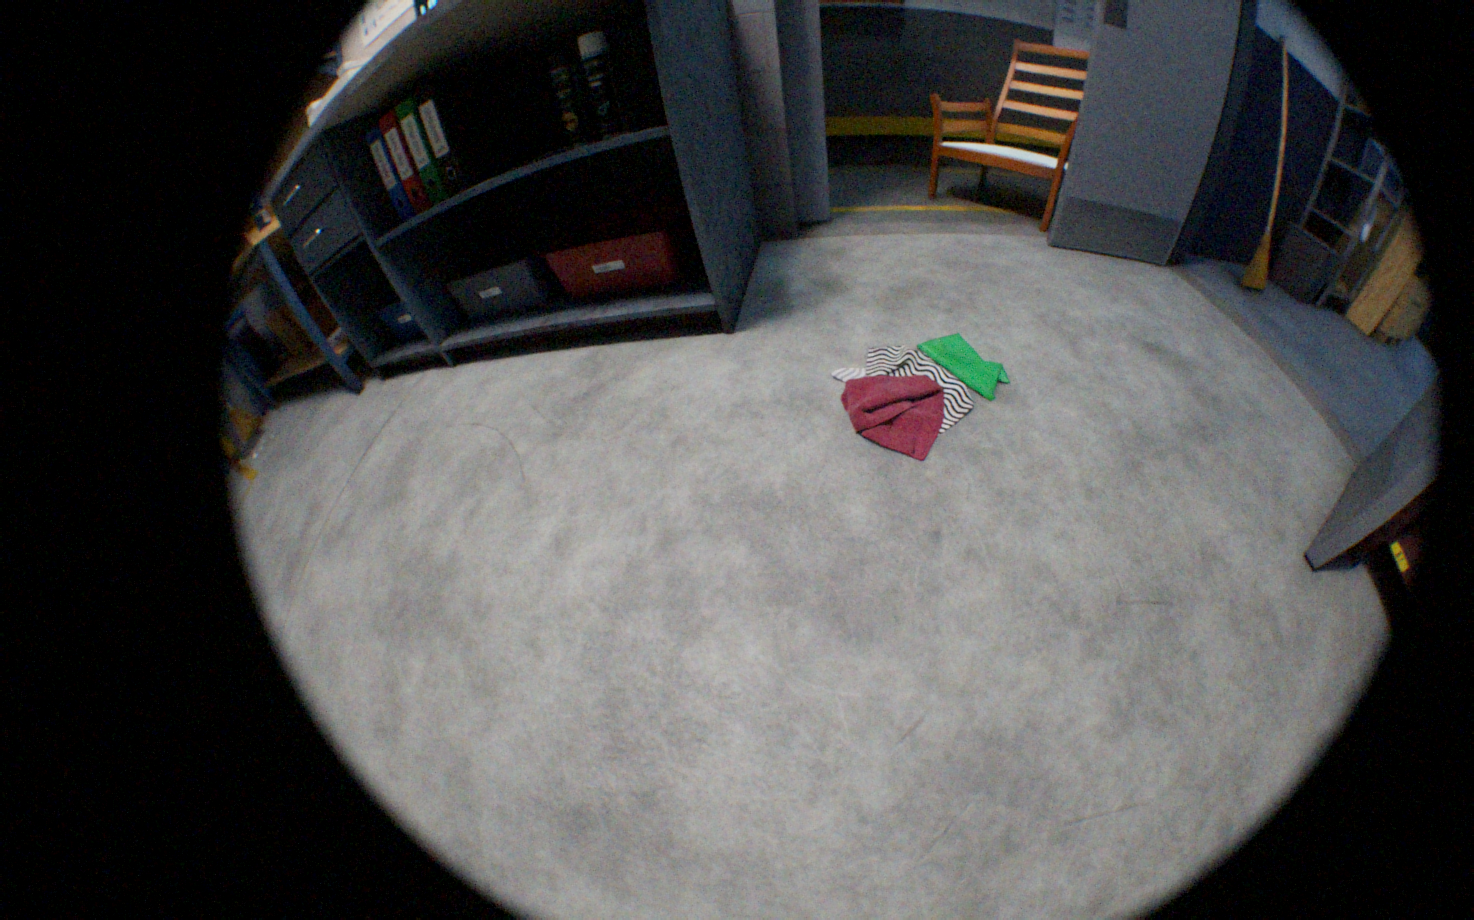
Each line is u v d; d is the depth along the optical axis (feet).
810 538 1.720
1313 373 2.348
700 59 1.996
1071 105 6.849
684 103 1.821
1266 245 3.332
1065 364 2.567
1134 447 1.968
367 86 0.873
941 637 1.354
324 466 1.937
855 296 3.372
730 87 2.860
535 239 3.370
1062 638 1.276
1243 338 2.815
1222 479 1.699
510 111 2.746
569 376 2.728
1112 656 1.170
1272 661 0.856
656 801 0.862
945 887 0.603
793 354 2.769
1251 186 3.415
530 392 2.609
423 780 0.573
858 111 7.321
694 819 0.828
